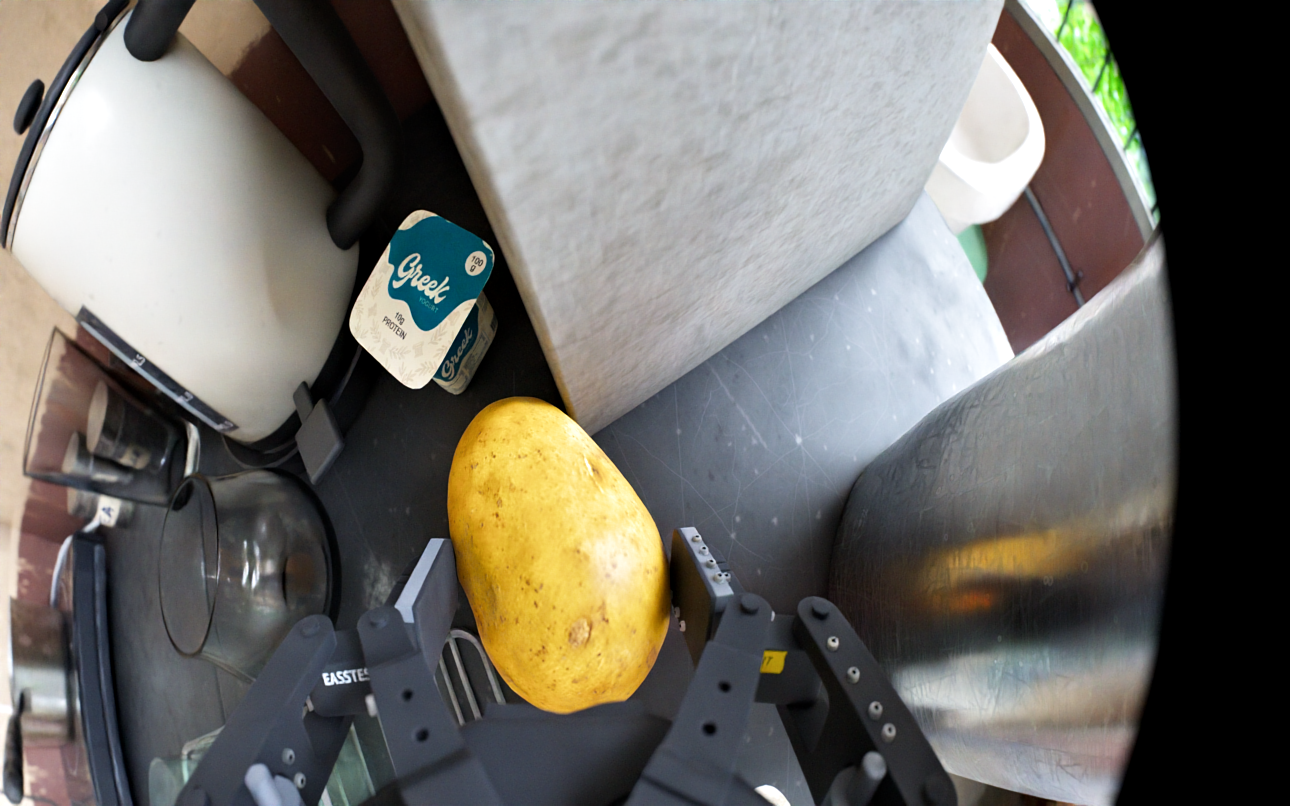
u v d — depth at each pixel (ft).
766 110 0.222
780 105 0.221
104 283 0.321
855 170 0.319
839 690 0.174
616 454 0.593
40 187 0.186
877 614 0.299
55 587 0.933
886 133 0.277
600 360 0.424
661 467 0.568
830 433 0.494
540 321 0.328
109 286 0.329
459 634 0.584
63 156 0.198
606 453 0.597
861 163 0.311
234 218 0.450
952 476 0.213
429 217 0.589
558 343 0.363
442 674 0.587
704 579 0.310
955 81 0.210
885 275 0.505
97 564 0.962
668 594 0.383
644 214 0.273
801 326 0.544
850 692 0.165
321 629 0.282
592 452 0.434
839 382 0.504
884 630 0.282
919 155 0.334
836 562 0.428
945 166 0.487
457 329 0.528
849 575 0.380
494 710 0.223
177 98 0.322
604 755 0.184
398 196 0.888
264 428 0.663
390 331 0.562
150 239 0.349
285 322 0.577
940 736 0.178
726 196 0.289
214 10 0.504
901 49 0.178
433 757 0.169
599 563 0.345
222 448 0.890
